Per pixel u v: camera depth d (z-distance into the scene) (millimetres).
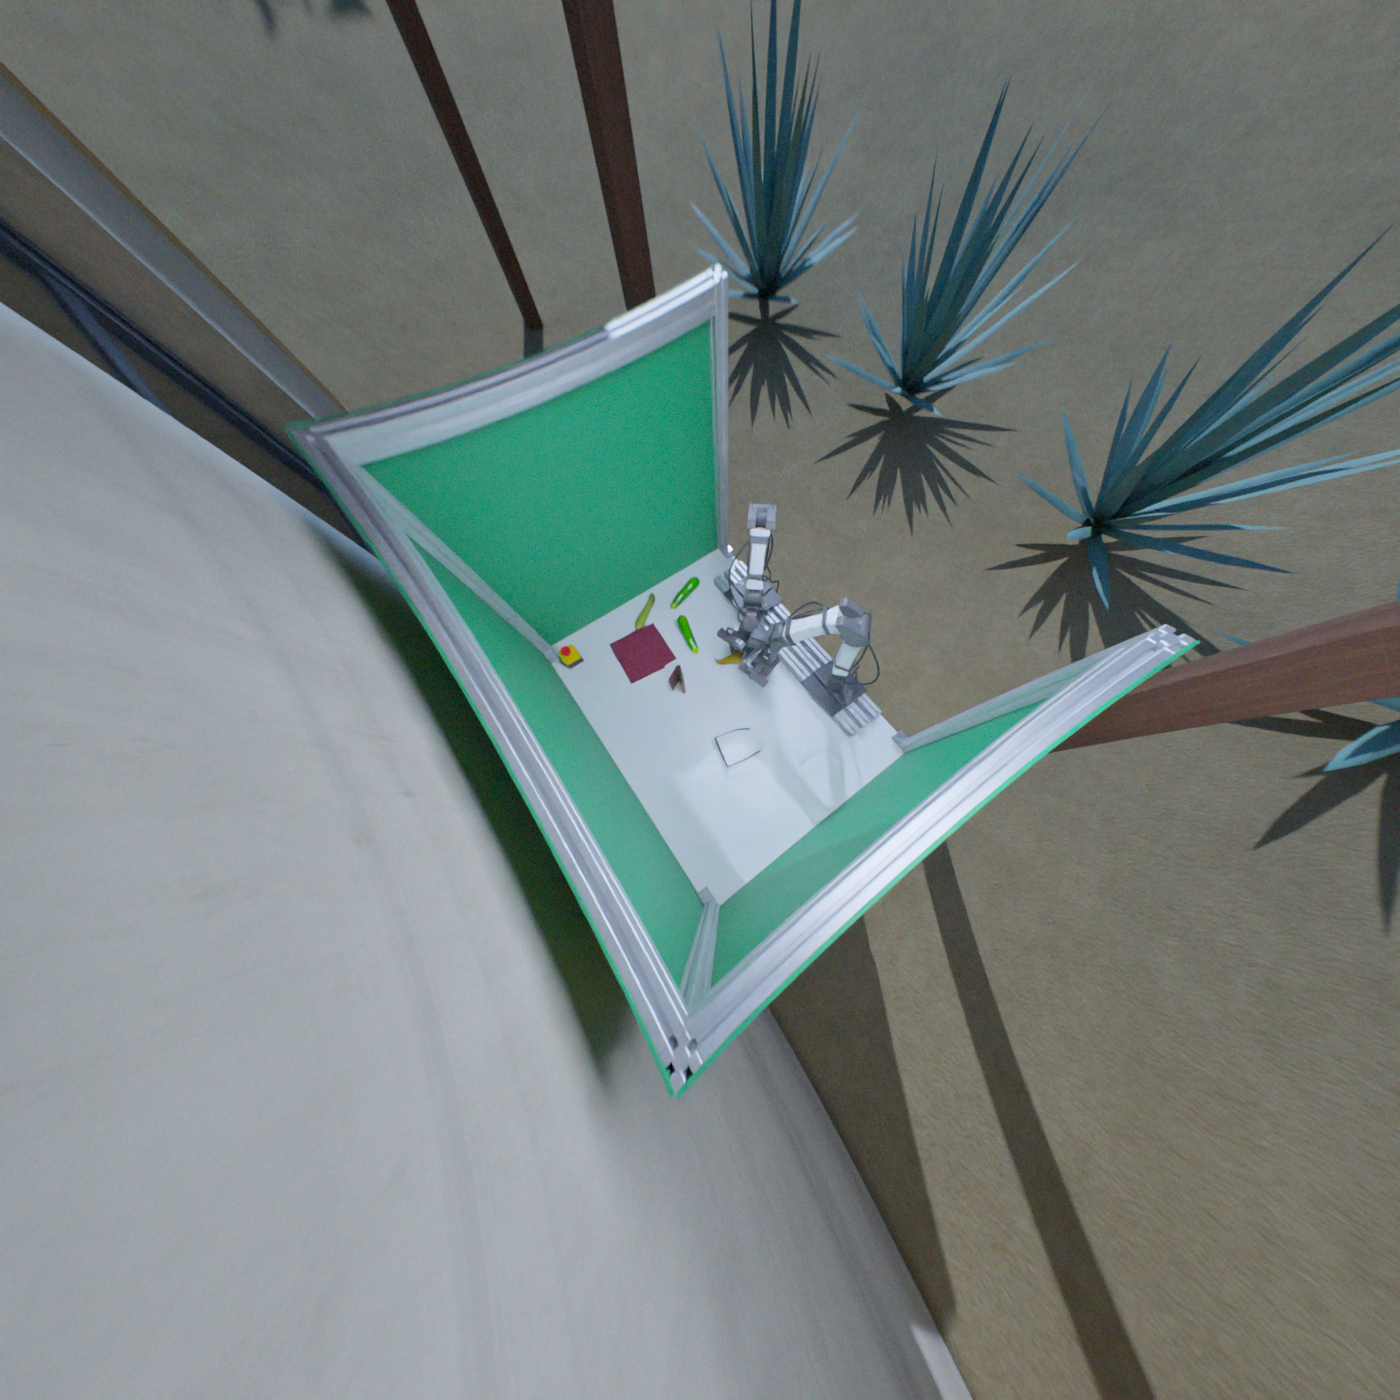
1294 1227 1584
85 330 972
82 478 465
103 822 286
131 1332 220
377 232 3452
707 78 4142
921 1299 1457
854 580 2481
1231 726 2136
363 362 3051
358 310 3201
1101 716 1020
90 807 287
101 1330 216
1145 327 3108
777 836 1171
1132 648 557
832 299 3384
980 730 830
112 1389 215
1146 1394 1468
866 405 3015
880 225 3613
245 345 1225
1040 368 3058
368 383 2992
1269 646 802
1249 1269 1550
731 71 4165
